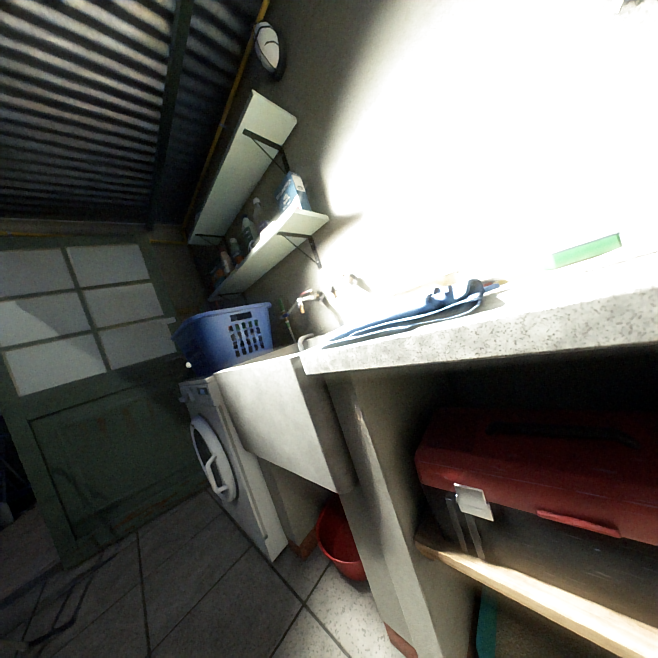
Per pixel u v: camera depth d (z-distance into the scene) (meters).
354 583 0.741
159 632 0.787
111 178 1.372
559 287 0.234
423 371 0.625
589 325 0.165
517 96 0.508
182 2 0.786
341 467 0.472
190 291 2.035
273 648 0.649
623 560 0.250
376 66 0.682
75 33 0.788
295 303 1.247
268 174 1.128
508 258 0.589
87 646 0.819
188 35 0.910
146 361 1.531
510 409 0.439
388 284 0.839
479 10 0.513
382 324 0.315
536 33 0.468
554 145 0.490
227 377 0.739
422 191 0.684
